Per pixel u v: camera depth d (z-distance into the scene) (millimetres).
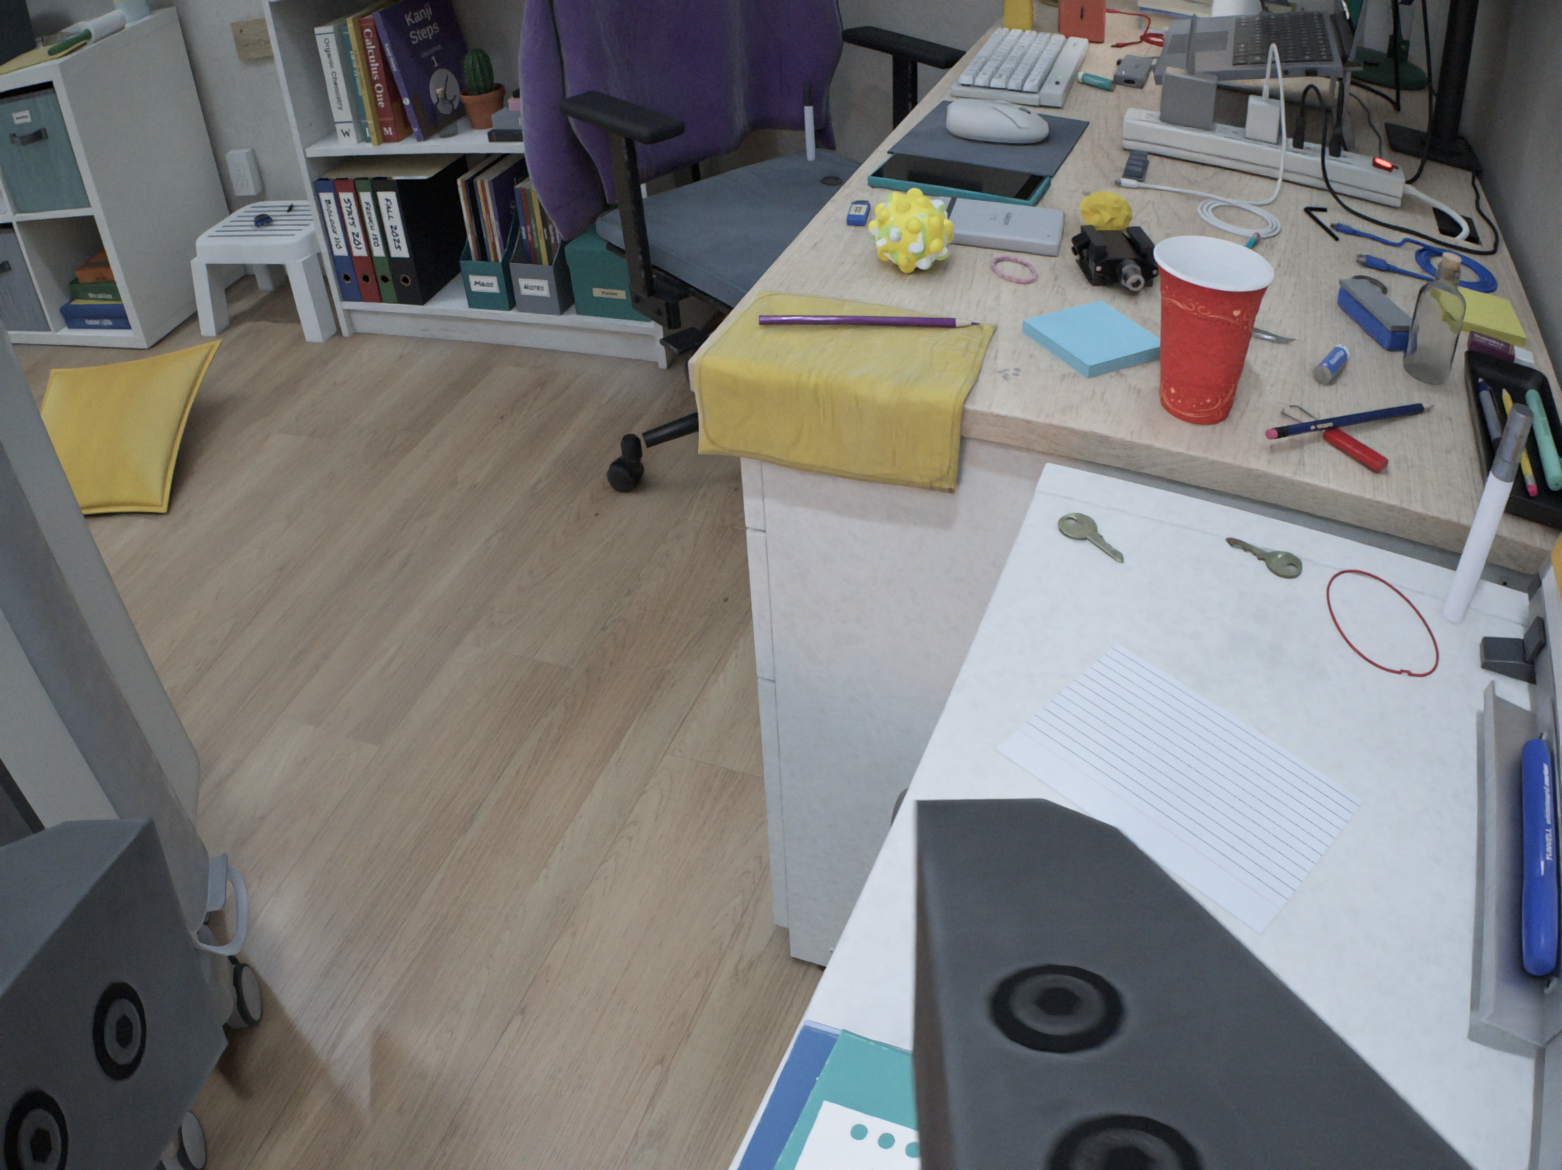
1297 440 730
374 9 1996
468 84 2076
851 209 995
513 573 1891
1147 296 875
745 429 856
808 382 809
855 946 497
